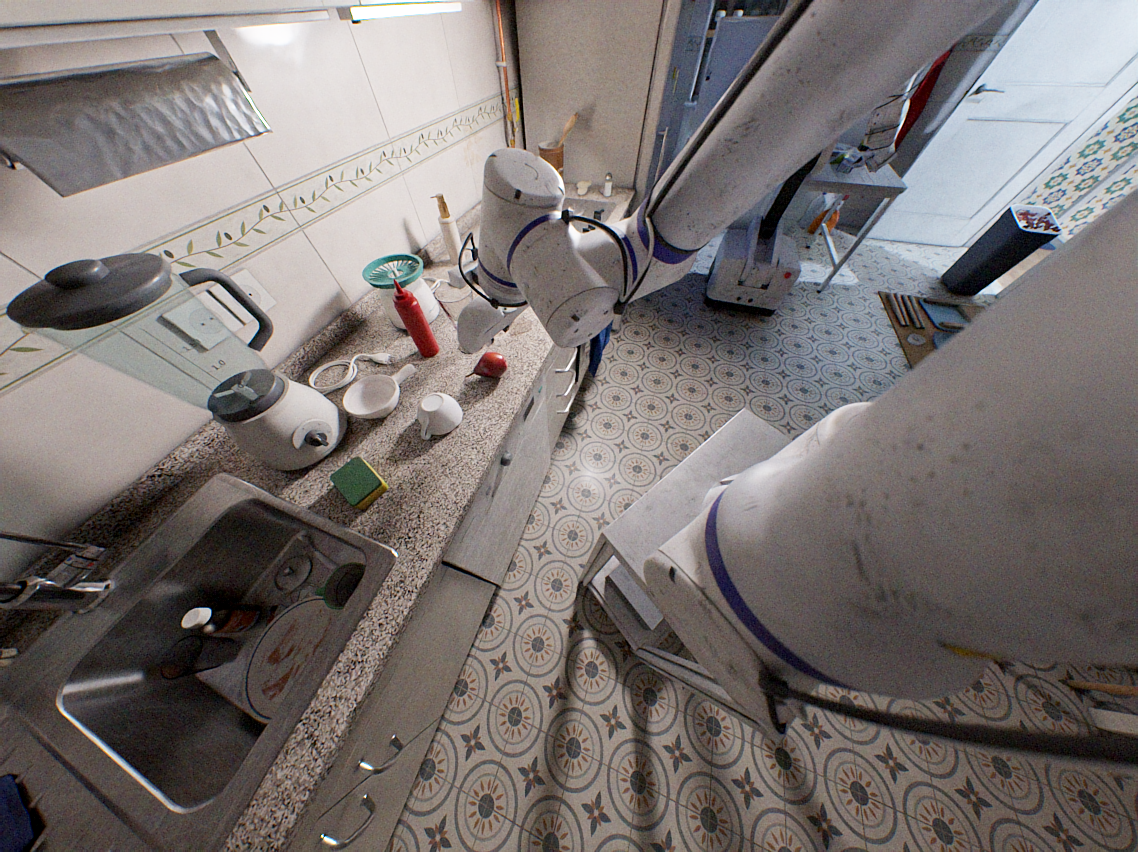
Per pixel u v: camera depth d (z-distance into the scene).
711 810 0.899
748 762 0.953
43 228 0.409
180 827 0.342
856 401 1.774
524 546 1.357
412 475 0.599
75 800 0.359
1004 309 0.094
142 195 0.478
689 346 2.091
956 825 0.865
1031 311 0.085
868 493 0.127
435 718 0.875
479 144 1.184
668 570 0.276
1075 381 0.074
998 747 0.086
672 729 1.003
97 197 0.442
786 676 0.209
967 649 0.121
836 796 0.906
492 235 0.367
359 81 0.726
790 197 1.903
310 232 0.716
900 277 2.504
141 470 0.559
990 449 0.089
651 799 0.915
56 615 0.471
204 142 0.410
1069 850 0.830
